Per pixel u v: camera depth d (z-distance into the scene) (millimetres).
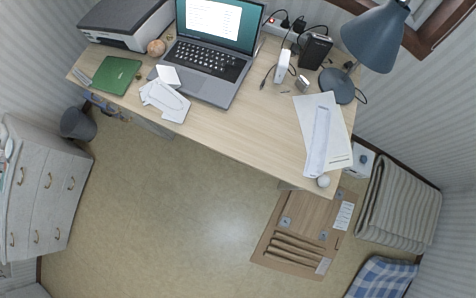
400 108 711
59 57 846
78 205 1150
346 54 612
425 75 456
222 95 546
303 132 532
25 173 585
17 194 530
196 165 1233
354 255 1047
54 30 692
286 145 524
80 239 1078
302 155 516
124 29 473
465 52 226
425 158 885
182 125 541
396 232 955
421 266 843
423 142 781
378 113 856
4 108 537
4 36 345
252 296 1001
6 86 506
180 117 523
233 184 1201
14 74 538
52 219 835
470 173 585
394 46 208
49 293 864
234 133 534
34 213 666
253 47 537
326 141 524
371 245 1056
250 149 522
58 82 934
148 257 1072
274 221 1133
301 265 1024
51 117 981
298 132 533
